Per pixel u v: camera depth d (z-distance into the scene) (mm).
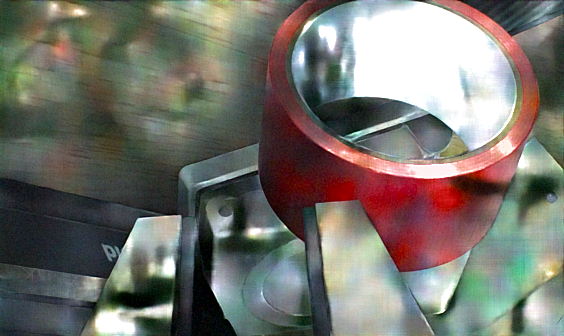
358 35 372
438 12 362
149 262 139
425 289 433
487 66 358
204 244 393
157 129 370
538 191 501
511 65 344
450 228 330
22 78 320
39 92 328
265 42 364
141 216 382
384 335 121
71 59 324
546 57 466
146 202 398
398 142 418
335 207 148
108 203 373
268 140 342
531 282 487
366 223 143
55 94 332
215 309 370
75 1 308
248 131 397
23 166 350
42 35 311
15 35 306
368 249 137
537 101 333
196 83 362
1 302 290
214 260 387
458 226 332
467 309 498
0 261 303
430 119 429
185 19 336
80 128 350
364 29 371
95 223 361
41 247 323
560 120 517
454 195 316
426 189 310
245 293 408
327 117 416
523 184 506
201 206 393
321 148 311
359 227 143
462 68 371
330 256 137
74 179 368
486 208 335
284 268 400
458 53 368
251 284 404
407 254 336
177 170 393
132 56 337
